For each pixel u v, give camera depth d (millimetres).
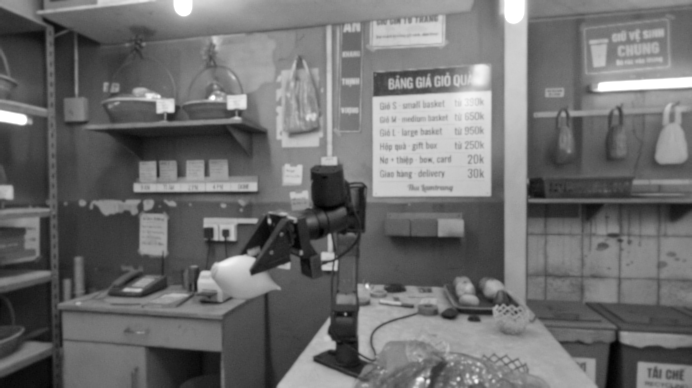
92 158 2285
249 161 2093
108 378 1753
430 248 1914
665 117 2157
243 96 1796
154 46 2190
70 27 1991
